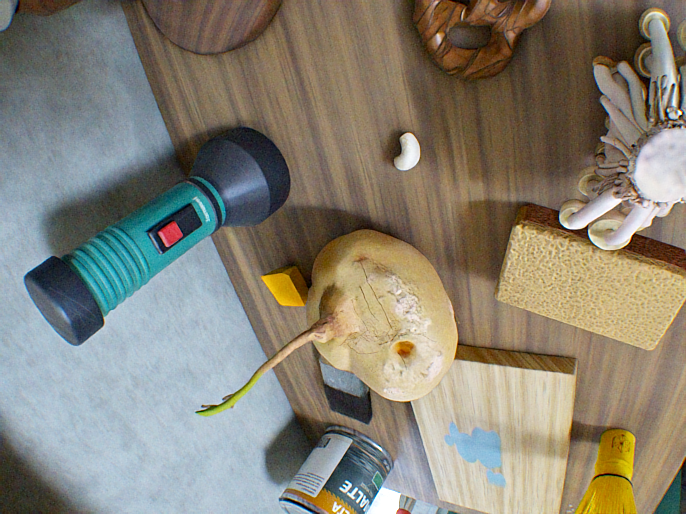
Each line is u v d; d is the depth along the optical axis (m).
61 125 0.304
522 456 0.357
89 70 0.316
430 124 0.253
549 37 0.189
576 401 0.311
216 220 0.300
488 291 0.300
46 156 0.297
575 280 0.226
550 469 0.348
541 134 0.220
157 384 0.404
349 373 0.424
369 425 0.500
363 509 0.470
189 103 0.349
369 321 0.253
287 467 0.593
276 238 0.389
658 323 0.209
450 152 0.257
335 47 0.254
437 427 0.398
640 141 0.123
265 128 0.322
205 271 0.450
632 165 0.129
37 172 0.292
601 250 0.209
